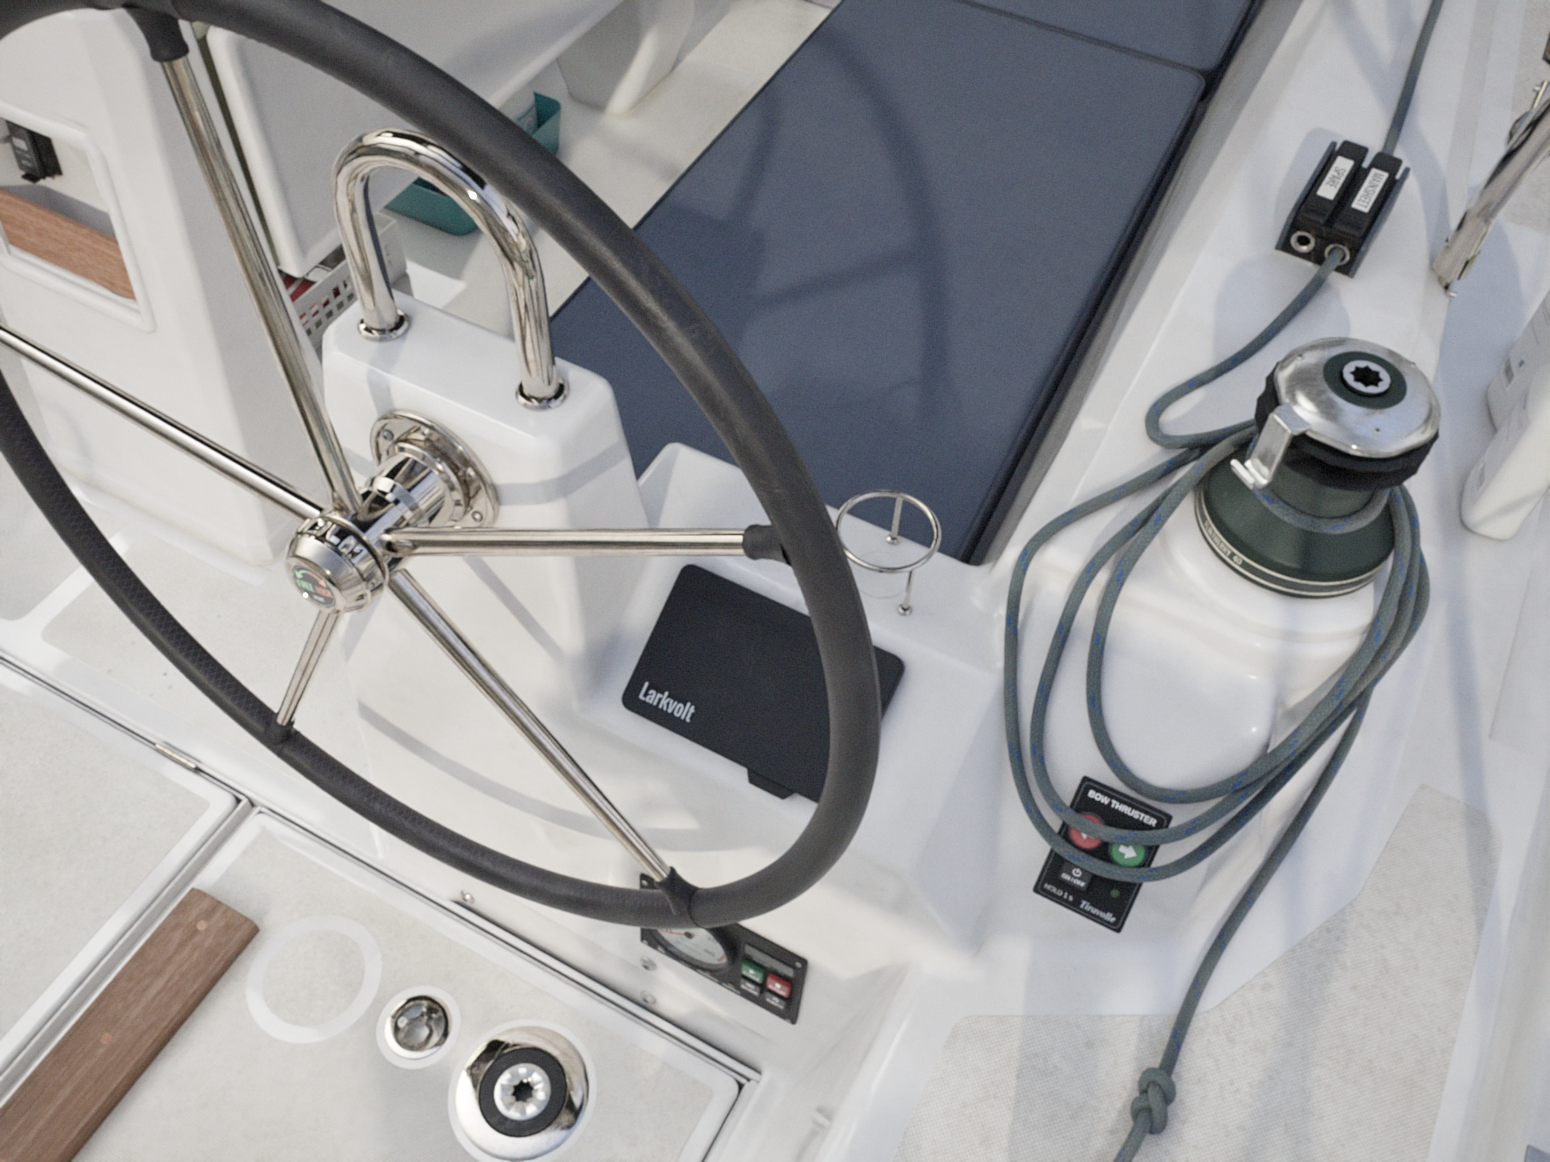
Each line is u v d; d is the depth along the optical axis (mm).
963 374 1539
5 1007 1570
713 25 2867
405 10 1742
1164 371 1247
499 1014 1579
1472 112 1519
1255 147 1447
